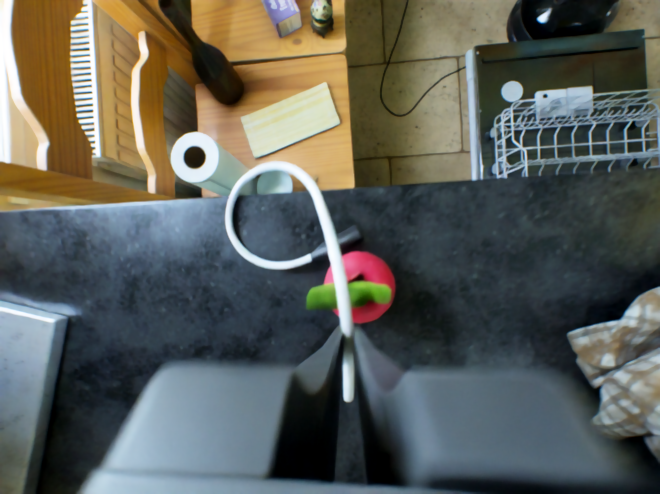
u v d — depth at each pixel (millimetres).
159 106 548
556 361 215
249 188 628
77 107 505
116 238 240
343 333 131
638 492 212
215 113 691
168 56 597
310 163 676
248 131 680
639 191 210
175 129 730
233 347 233
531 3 956
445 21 1099
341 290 128
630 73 889
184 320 236
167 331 237
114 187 431
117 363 241
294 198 229
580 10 901
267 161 683
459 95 1099
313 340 228
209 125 693
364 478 227
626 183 211
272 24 680
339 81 669
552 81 906
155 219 237
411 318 223
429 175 1108
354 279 183
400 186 223
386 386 65
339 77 669
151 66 534
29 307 246
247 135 679
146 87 519
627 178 211
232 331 233
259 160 685
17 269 246
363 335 121
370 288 168
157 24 539
